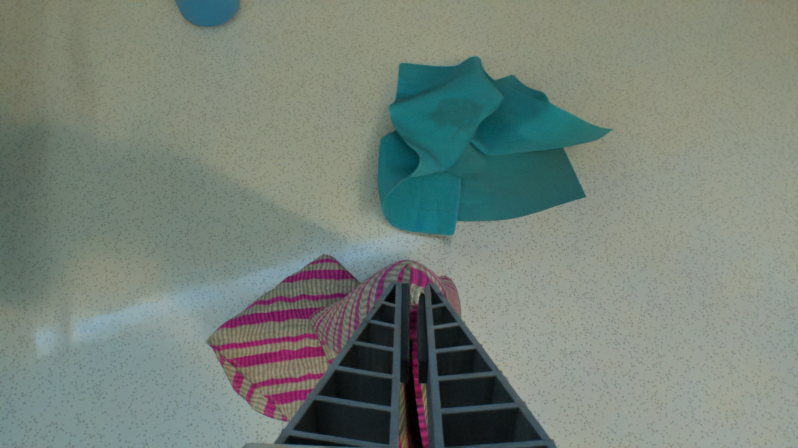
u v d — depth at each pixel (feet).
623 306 1.057
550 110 1.129
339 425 0.318
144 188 1.132
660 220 1.157
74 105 1.228
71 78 1.266
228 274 1.049
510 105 1.222
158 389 0.939
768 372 1.007
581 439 0.934
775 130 1.297
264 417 0.926
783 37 1.460
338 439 0.283
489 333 1.018
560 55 1.382
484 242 1.111
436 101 1.176
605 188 1.190
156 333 0.986
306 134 1.221
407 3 1.447
